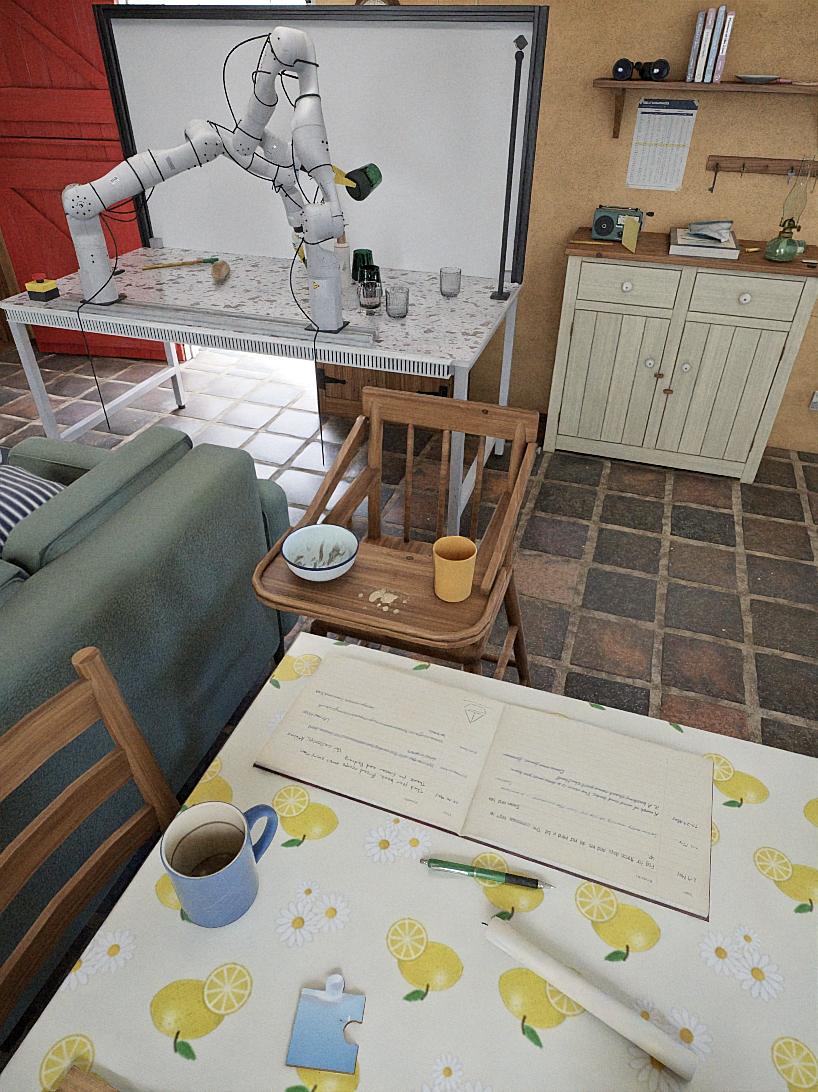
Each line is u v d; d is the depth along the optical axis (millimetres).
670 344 2660
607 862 732
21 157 3347
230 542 1486
